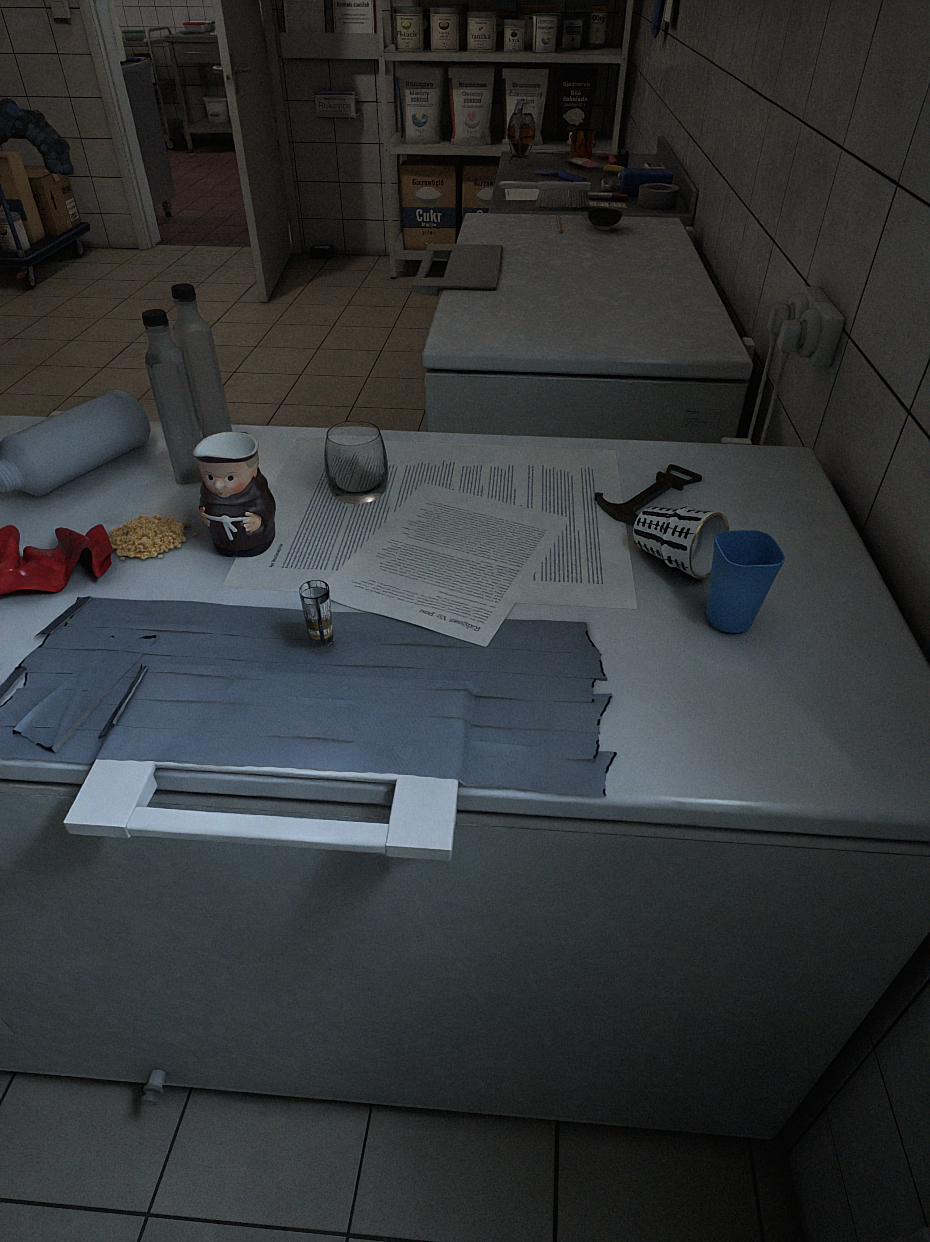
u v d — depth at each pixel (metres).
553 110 4.158
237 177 6.530
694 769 0.718
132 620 0.870
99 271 4.599
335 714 0.755
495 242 2.060
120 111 4.509
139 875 0.845
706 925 0.819
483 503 1.062
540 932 0.855
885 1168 0.922
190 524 1.023
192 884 0.848
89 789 0.689
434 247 1.999
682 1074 1.065
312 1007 1.022
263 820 0.668
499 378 1.520
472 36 3.814
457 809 0.721
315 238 4.825
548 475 1.121
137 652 0.832
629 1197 1.182
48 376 3.460
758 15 1.729
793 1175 1.193
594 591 0.917
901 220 1.009
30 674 0.808
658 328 1.590
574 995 0.943
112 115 4.475
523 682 0.801
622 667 0.820
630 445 1.191
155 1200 1.177
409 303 4.195
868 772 0.716
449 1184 1.194
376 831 0.660
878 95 1.097
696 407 1.526
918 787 0.703
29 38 4.281
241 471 0.898
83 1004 1.074
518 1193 1.185
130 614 0.881
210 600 0.903
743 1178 1.201
